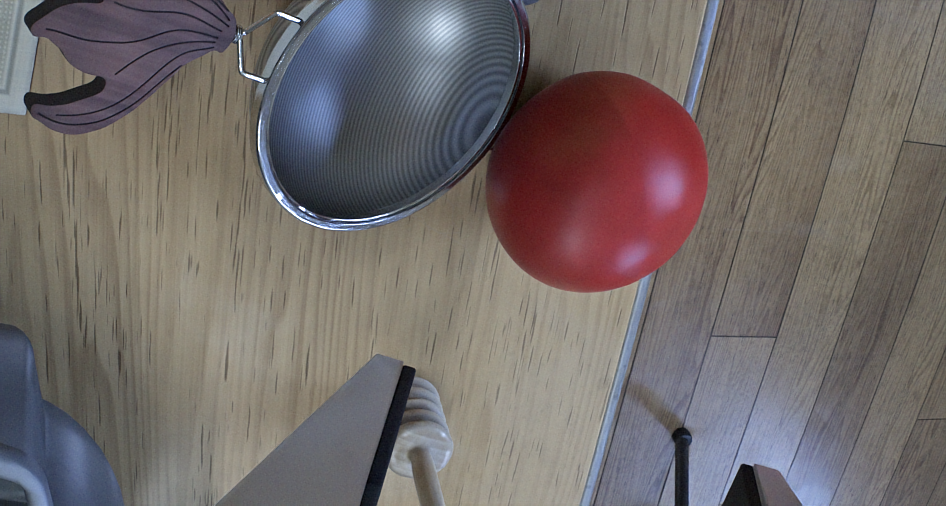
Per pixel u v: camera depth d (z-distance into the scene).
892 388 1.412
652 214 0.284
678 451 1.326
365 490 0.139
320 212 0.285
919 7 1.150
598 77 0.289
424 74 0.307
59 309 0.317
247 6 0.287
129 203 0.307
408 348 0.349
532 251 0.291
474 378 0.360
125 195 0.305
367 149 0.306
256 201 0.315
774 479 0.167
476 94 0.306
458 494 0.382
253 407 0.348
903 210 1.276
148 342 0.329
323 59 0.292
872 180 1.246
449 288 0.342
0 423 0.241
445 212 0.329
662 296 1.261
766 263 1.270
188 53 0.230
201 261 0.320
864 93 1.188
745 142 1.187
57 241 0.307
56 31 0.207
